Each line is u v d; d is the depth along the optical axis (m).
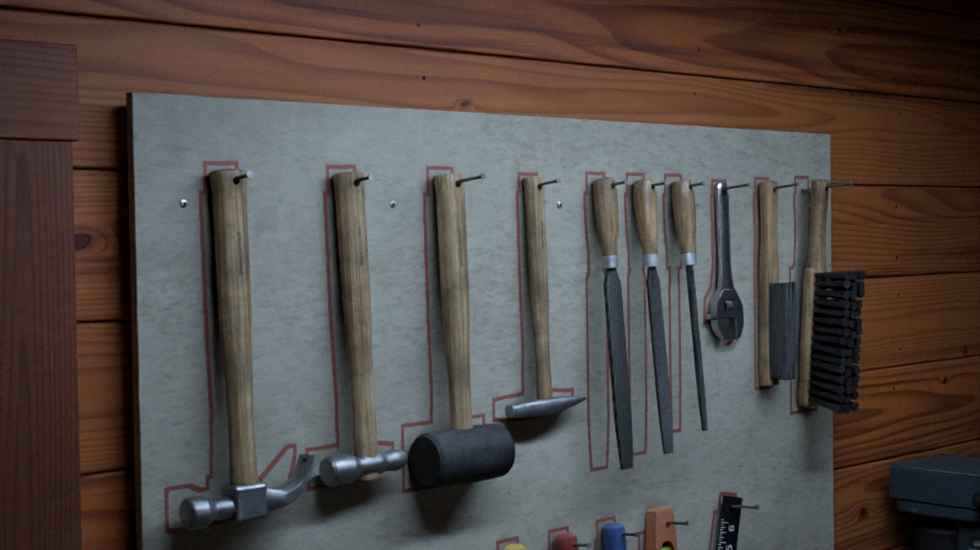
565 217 1.675
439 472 1.479
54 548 1.270
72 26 1.295
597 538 1.717
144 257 1.309
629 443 1.687
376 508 1.492
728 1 1.927
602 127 1.715
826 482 2.034
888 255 2.195
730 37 1.930
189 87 1.376
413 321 1.523
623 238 1.742
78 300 1.302
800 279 1.986
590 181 1.702
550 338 1.660
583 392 1.698
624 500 1.749
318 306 1.440
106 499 1.322
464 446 1.498
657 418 1.788
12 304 1.241
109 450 1.324
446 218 1.518
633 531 1.760
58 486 1.271
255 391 1.391
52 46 1.262
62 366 1.273
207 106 1.352
